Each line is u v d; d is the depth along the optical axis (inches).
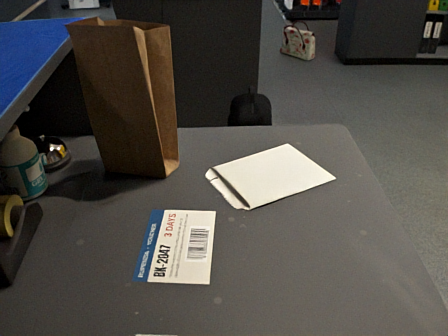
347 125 103.48
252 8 81.64
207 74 89.78
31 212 24.08
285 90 121.22
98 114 26.66
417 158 90.93
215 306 20.20
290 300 20.43
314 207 26.19
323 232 24.33
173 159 29.67
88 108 26.57
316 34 164.67
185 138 33.46
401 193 80.88
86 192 27.78
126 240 24.00
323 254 22.90
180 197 27.19
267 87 123.17
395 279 21.37
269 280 21.46
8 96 18.41
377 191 27.45
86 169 30.01
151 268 22.19
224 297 20.63
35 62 21.89
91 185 28.41
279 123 104.87
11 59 22.44
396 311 19.74
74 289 21.14
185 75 89.78
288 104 113.65
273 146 32.27
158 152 27.54
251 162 30.08
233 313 19.86
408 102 113.84
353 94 118.32
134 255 23.03
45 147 29.29
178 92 92.17
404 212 76.26
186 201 26.84
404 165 88.76
